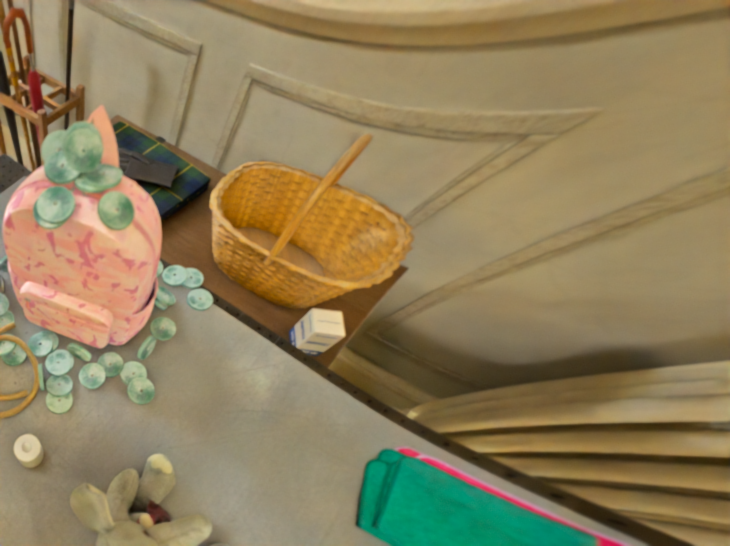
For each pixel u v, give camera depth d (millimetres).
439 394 1315
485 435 1148
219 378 743
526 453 1169
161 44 1176
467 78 875
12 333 802
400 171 986
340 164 765
